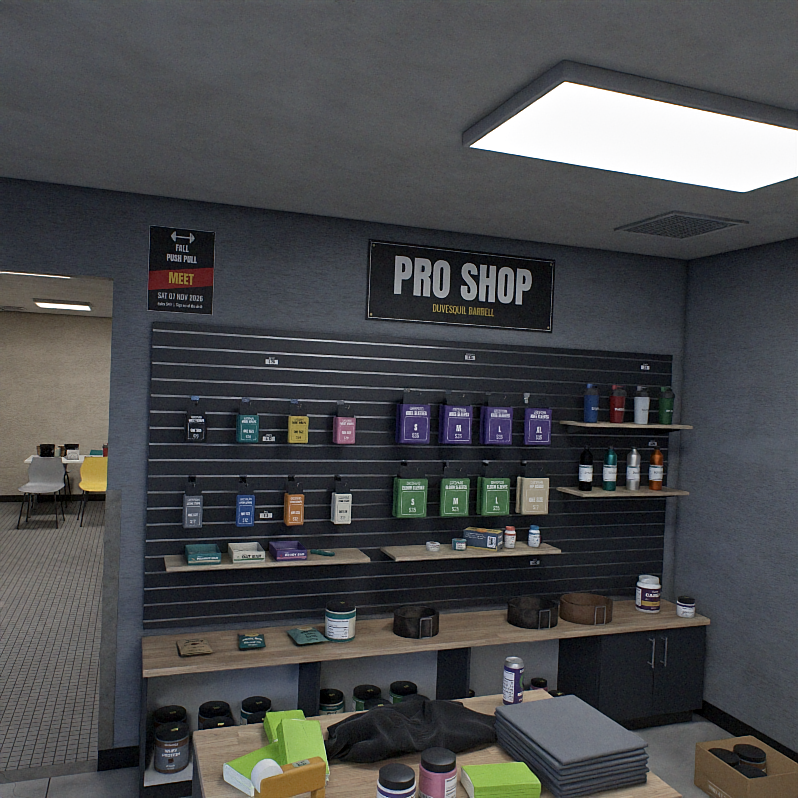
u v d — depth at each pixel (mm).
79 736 3725
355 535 3778
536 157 2490
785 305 3799
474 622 3859
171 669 3096
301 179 3047
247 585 3595
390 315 3824
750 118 2079
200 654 3257
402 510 3702
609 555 4322
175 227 3448
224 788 1875
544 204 3294
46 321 10406
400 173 2905
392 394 3824
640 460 4378
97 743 3662
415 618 3572
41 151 2804
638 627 3921
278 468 3629
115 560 3400
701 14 1613
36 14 1733
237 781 1878
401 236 3837
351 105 2218
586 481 4036
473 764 2045
